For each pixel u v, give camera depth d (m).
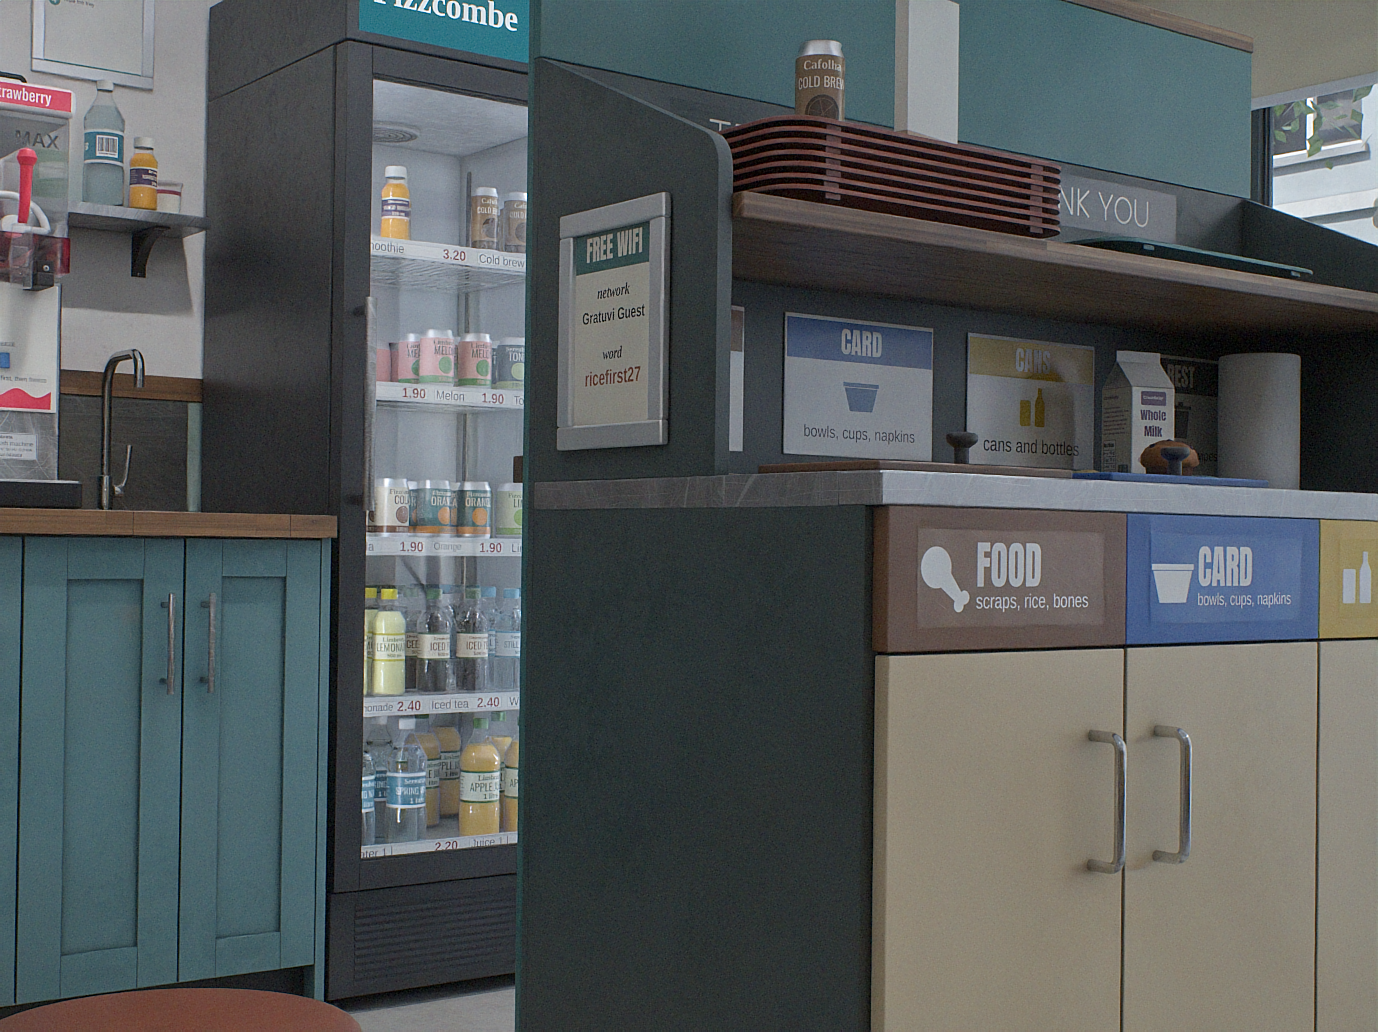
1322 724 1.943
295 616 3.264
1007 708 1.657
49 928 3.003
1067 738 1.705
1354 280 2.601
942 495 1.609
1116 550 1.747
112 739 3.075
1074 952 1.710
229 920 3.197
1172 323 2.521
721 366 1.755
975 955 1.632
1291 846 1.910
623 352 1.864
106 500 3.558
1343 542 1.966
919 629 1.592
